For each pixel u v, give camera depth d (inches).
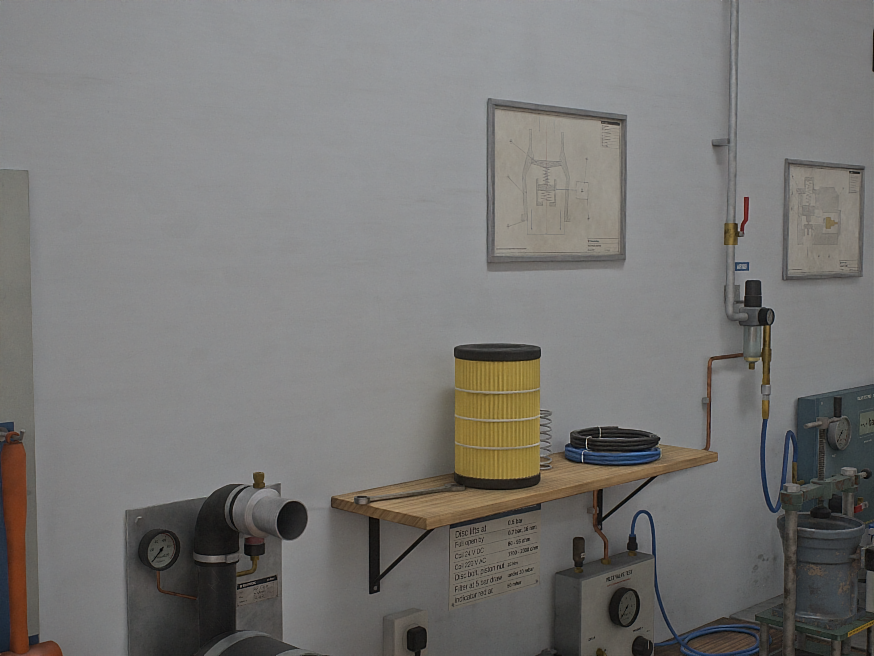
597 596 99.46
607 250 103.18
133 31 70.29
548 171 97.14
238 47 75.54
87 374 69.28
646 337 108.13
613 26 102.49
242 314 76.76
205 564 72.69
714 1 113.23
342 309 82.65
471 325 91.85
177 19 72.34
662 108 108.14
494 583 95.09
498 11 92.27
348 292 82.96
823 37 128.33
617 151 103.49
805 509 127.27
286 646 70.86
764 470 119.06
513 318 95.24
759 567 124.28
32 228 66.49
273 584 79.27
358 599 85.01
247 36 75.98
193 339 74.25
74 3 67.59
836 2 129.97
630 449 94.13
